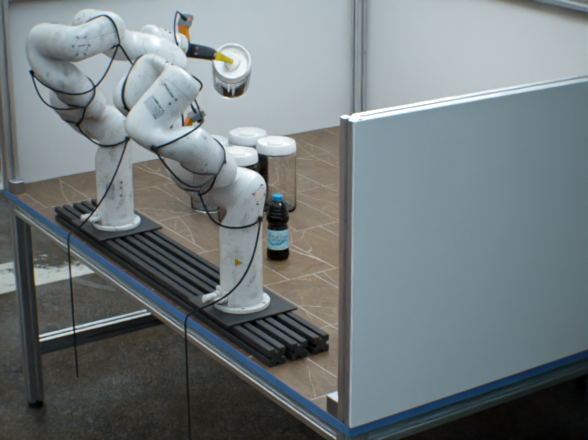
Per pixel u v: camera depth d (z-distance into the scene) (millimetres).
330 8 4386
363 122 2325
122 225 3434
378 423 2560
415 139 2401
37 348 4072
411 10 4221
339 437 2576
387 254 2442
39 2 3818
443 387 2622
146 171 4061
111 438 3946
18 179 3877
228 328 2888
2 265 5284
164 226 3591
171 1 4055
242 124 4324
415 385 2577
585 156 2662
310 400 2626
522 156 2563
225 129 4294
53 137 3966
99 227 3429
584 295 2779
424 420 2655
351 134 2329
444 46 4116
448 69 4121
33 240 5557
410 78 4294
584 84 2603
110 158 3369
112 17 3193
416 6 4195
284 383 2700
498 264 2609
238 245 2878
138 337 4633
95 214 3443
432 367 2589
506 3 3836
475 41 3986
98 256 3398
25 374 4108
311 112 4462
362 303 2442
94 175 4027
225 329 2912
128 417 4073
